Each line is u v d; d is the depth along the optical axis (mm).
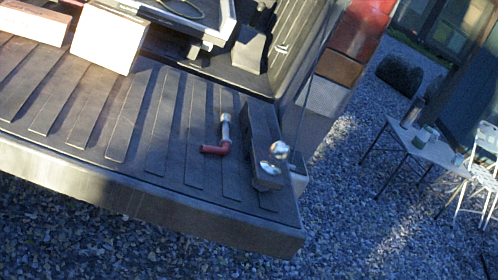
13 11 969
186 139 970
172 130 975
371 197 2977
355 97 4793
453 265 2698
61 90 898
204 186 859
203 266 1797
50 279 1387
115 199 779
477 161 5158
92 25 1018
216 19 1511
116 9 1043
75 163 742
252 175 967
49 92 877
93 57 1060
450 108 5293
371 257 2387
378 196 2949
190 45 1320
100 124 870
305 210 2485
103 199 778
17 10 975
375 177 3289
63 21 1033
